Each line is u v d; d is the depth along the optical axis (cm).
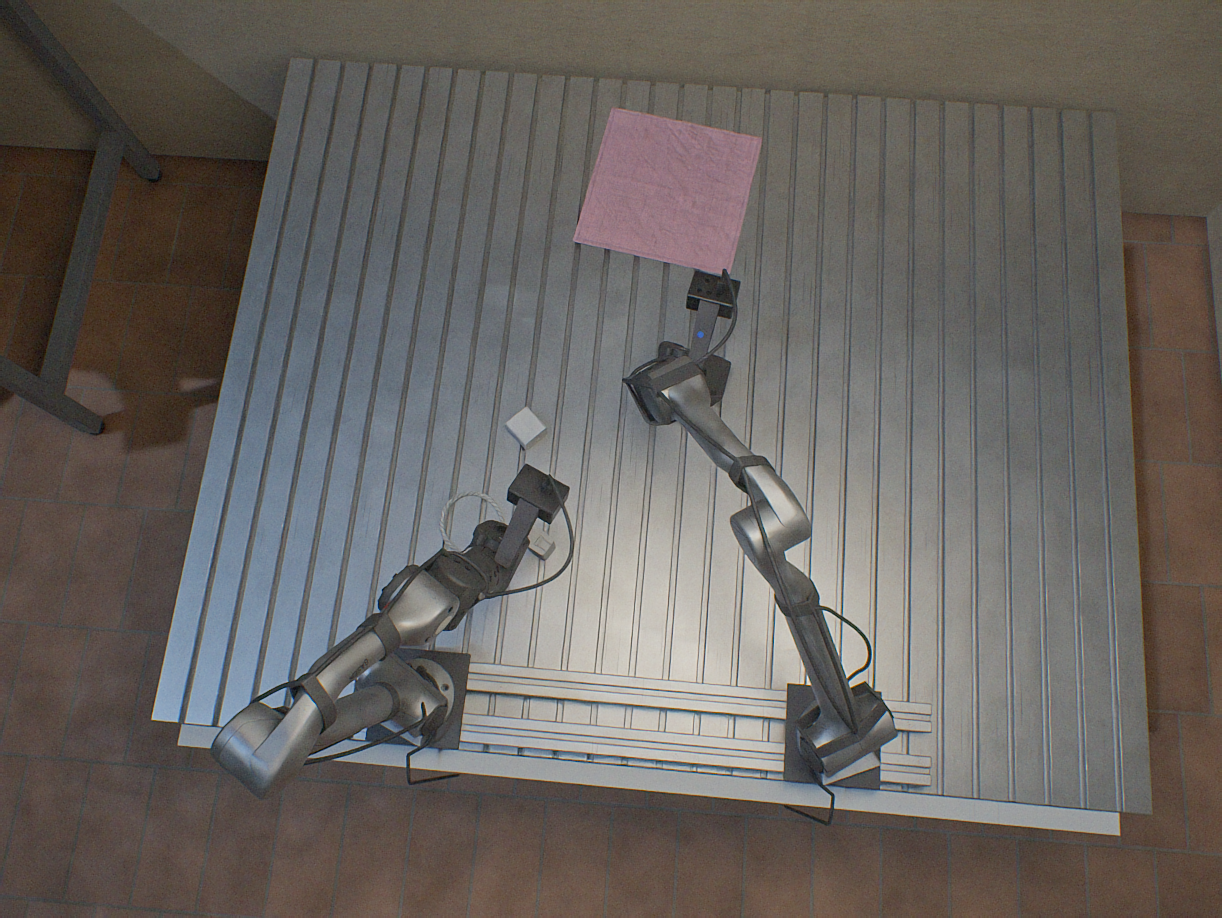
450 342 160.9
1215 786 207.1
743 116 171.5
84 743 213.5
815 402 158.0
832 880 203.5
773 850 205.2
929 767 137.9
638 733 139.8
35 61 220.0
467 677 141.8
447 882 204.6
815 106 171.8
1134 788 140.5
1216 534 221.6
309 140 171.7
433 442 156.3
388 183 169.1
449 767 143.1
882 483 153.2
